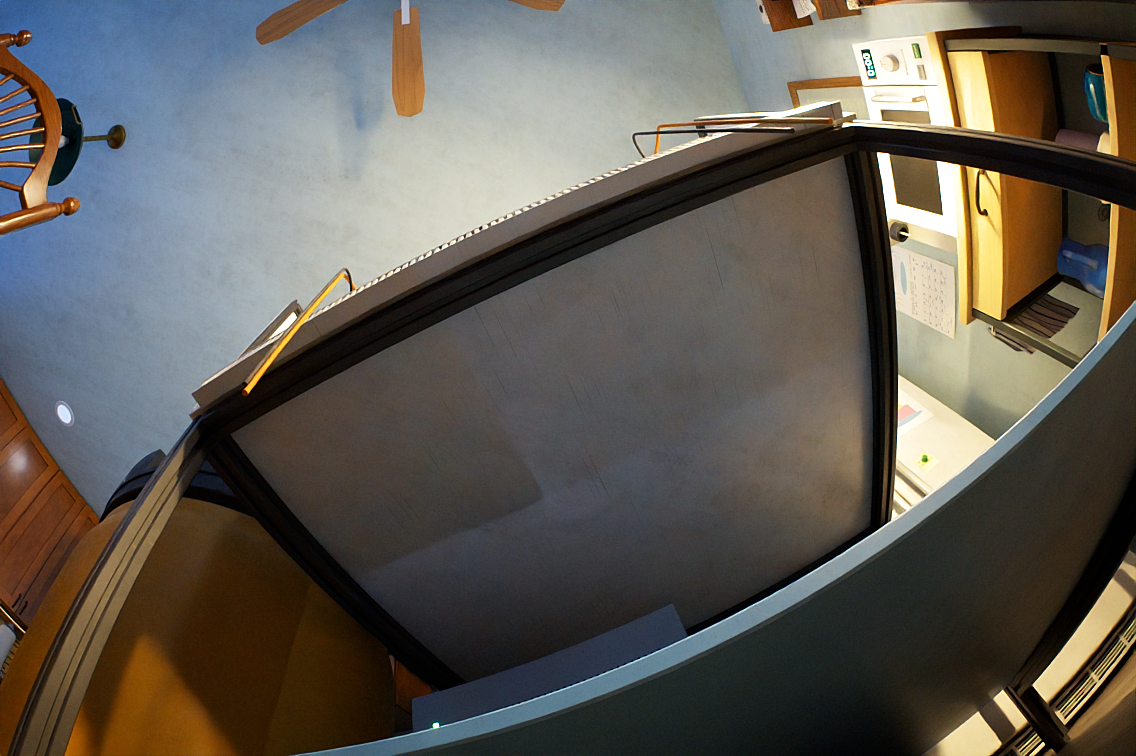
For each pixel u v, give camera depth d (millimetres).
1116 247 496
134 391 2060
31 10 942
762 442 953
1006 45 528
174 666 537
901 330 1871
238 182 1823
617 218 660
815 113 667
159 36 1380
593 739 194
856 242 807
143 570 651
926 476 1412
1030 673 600
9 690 320
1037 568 294
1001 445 186
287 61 1651
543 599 1011
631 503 942
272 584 821
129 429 2131
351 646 899
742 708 215
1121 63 342
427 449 797
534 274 670
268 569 842
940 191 932
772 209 747
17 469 1681
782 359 877
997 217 771
